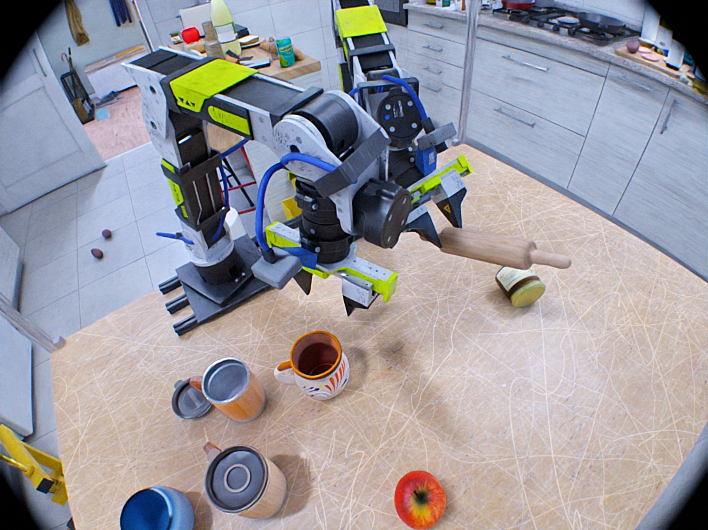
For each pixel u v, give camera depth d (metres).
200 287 0.727
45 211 2.666
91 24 3.992
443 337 0.641
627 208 1.686
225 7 1.499
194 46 1.739
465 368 0.597
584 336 0.610
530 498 0.456
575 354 0.590
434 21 2.159
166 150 0.457
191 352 0.672
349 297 0.431
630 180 1.605
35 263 2.220
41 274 2.133
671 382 0.530
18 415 1.318
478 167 0.985
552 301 0.667
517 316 0.654
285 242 0.455
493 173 0.960
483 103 2.180
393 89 0.422
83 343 0.710
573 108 1.686
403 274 0.750
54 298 1.968
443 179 0.512
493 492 0.468
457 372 0.594
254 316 0.715
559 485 0.461
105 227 2.387
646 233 1.651
